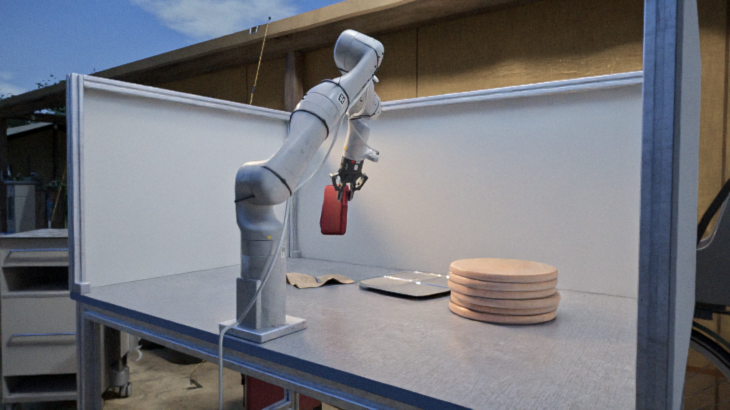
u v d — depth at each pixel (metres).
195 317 1.076
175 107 1.586
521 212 1.465
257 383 2.150
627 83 1.264
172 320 1.051
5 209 6.356
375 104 1.419
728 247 1.351
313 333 0.963
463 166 1.573
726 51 1.895
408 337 0.941
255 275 0.937
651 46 0.509
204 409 2.397
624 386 0.713
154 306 1.172
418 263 1.681
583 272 1.366
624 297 1.299
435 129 1.630
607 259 1.329
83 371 1.321
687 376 1.987
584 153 1.357
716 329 1.931
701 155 1.941
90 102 1.369
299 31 3.087
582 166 1.361
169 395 2.555
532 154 1.442
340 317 1.083
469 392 0.689
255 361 0.905
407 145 1.696
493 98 1.479
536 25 2.330
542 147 1.424
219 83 3.765
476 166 1.547
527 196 1.453
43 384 2.409
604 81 1.302
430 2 2.529
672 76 0.499
